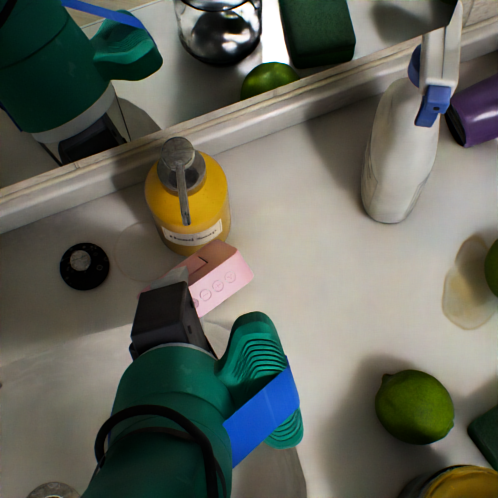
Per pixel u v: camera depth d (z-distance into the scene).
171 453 0.398
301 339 0.789
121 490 0.359
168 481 0.363
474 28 0.837
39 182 0.788
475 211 0.827
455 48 0.579
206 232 0.752
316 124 0.858
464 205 0.829
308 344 0.788
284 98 0.816
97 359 0.863
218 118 0.807
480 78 0.872
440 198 0.832
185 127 0.800
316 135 0.854
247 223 0.825
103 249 0.818
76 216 0.829
